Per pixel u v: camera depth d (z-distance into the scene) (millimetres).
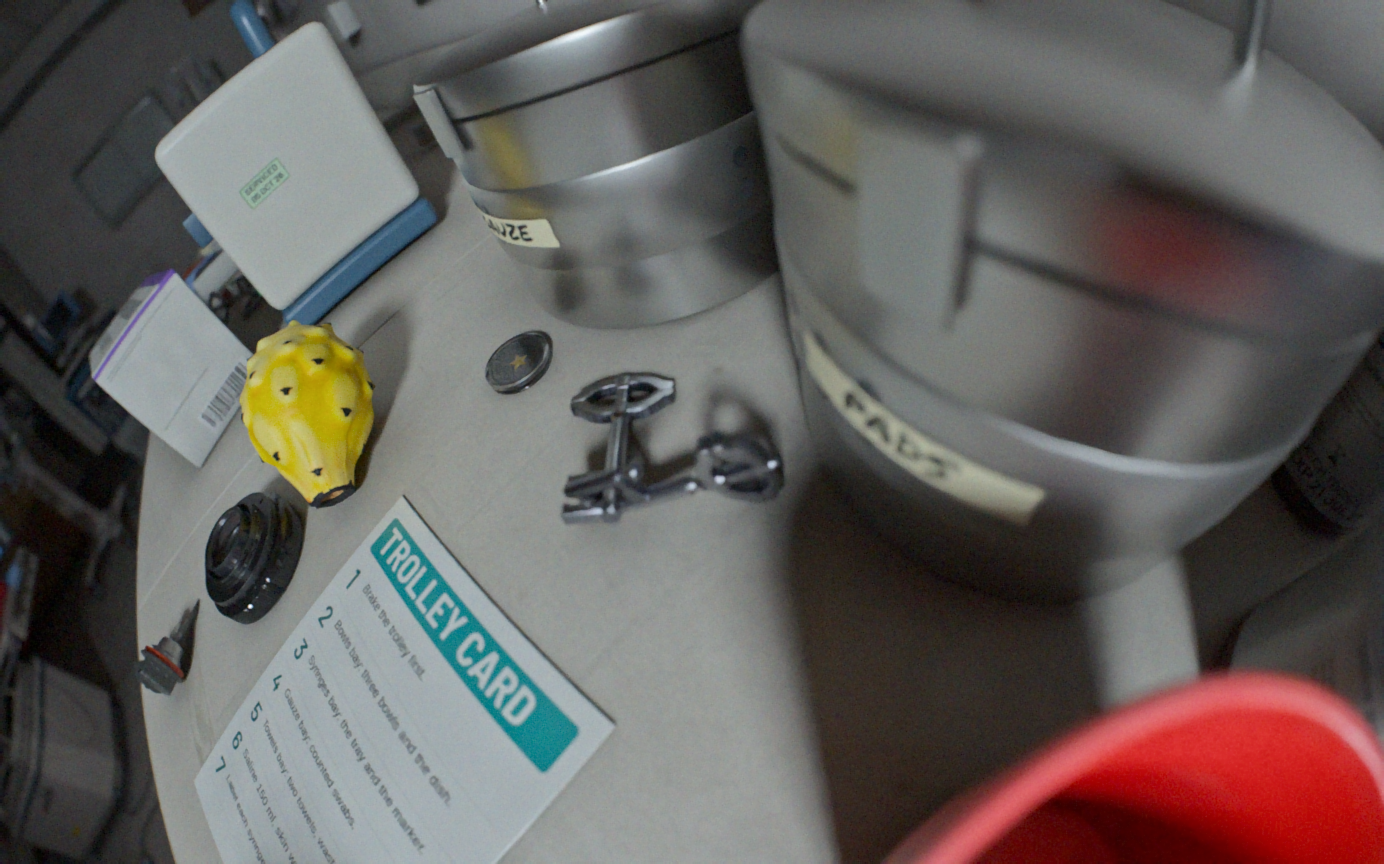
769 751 134
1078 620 129
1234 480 68
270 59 212
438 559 196
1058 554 105
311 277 321
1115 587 124
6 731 532
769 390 205
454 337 281
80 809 747
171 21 1457
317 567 212
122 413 1801
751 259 225
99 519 1758
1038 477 87
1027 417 80
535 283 241
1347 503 89
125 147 1649
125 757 1082
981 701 126
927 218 62
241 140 229
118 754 1058
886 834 113
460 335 280
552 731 149
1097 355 62
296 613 200
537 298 259
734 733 140
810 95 69
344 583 201
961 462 99
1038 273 60
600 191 180
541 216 193
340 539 218
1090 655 123
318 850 132
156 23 1377
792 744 134
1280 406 51
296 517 227
